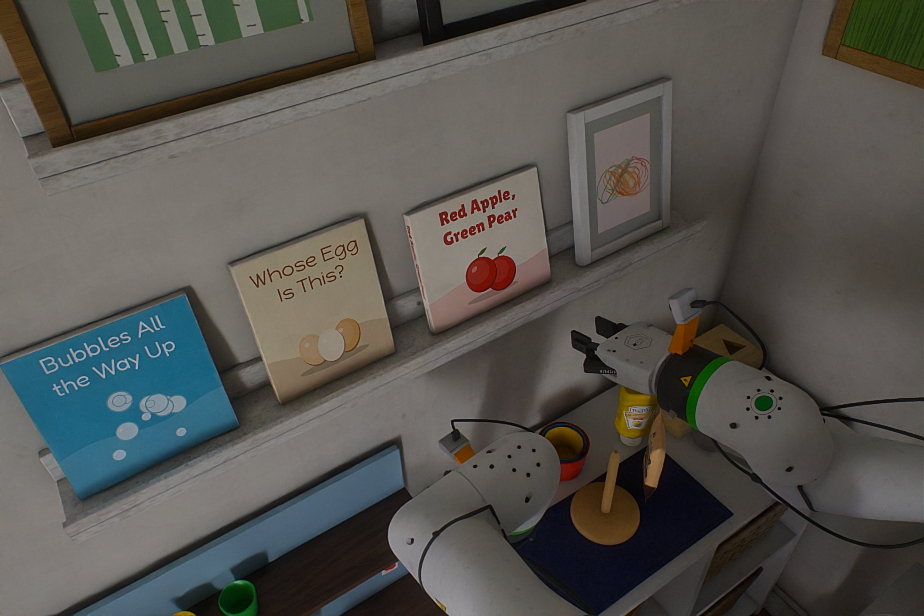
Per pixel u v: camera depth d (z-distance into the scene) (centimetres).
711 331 141.4
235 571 106.8
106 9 55.1
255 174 75.7
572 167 100.3
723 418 84.2
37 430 77.8
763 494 124.7
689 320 87.7
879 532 142.5
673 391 90.1
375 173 84.4
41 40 53.7
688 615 139.5
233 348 86.8
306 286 84.4
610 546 117.8
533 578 71.4
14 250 66.0
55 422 74.5
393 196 87.9
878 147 111.8
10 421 75.4
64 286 70.6
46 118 55.5
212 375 82.1
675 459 131.2
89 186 66.7
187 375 80.5
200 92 61.3
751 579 164.8
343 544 112.2
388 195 87.3
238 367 88.3
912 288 116.2
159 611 101.9
